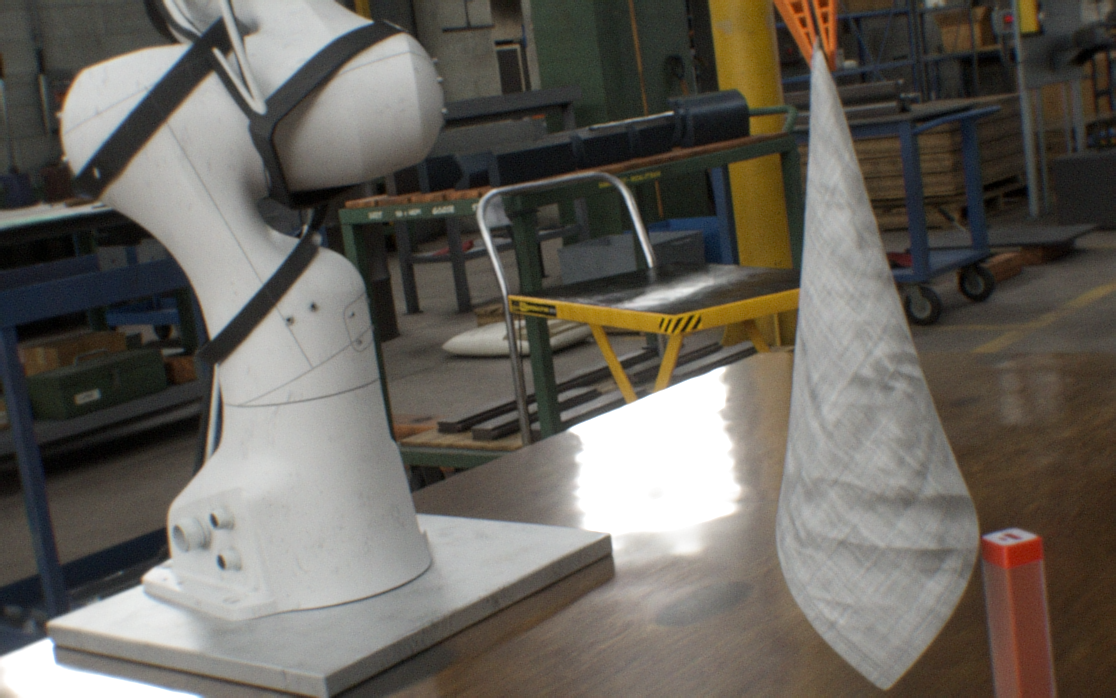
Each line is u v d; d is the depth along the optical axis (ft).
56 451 19.376
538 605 3.517
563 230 29.024
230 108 3.401
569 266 23.207
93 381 17.871
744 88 18.268
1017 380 5.087
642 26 30.718
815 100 2.479
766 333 18.773
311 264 3.521
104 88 3.400
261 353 3.497
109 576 11.434
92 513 15.808
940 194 29.451
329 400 3.533
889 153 29.909
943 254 20.968
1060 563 3.327
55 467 18.392
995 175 30.667
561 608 3.475
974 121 20.657
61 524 15.520
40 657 3.630
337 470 3.550
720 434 4.904
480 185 13.054
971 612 3.117
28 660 3.620
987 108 20.004
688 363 15.756
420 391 20.065
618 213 30.176
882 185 30.139
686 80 31.878
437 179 13.291
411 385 20.585
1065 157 26.395
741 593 3.412
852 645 2.513
